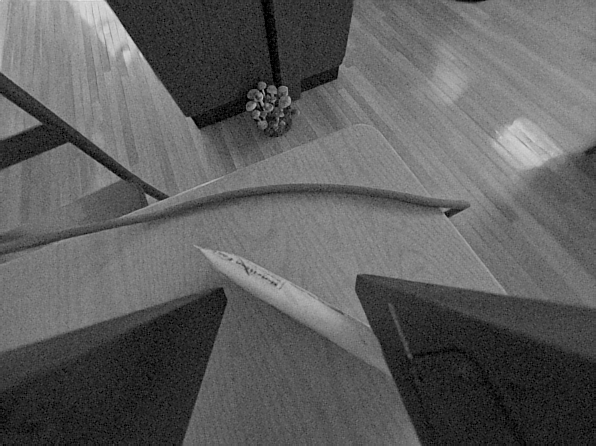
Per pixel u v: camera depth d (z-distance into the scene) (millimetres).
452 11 1422
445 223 129
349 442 95
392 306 60
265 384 104
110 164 462
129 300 123
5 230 1003
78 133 399
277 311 116
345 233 130
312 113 1161
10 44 1580
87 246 136
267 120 1021
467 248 122
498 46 1272
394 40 1346
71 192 1061
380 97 1176
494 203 914
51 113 358
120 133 1188
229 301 119
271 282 82
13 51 1545
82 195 1050
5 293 128
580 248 828
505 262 824
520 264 819
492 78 1180
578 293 771
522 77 1171
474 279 116
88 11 1689
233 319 116
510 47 1263
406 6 1472
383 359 70
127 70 1389
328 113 1154
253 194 138
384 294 65
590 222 862
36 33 1615
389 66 1262
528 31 1306
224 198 138
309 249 128
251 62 973
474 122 1077
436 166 997
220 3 752
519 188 933
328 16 927
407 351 53
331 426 97
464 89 1162
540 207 896
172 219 140
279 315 115
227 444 97
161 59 819
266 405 101
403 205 134
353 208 136
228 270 84
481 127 1063
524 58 1223
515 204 908
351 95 1193
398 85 1201
